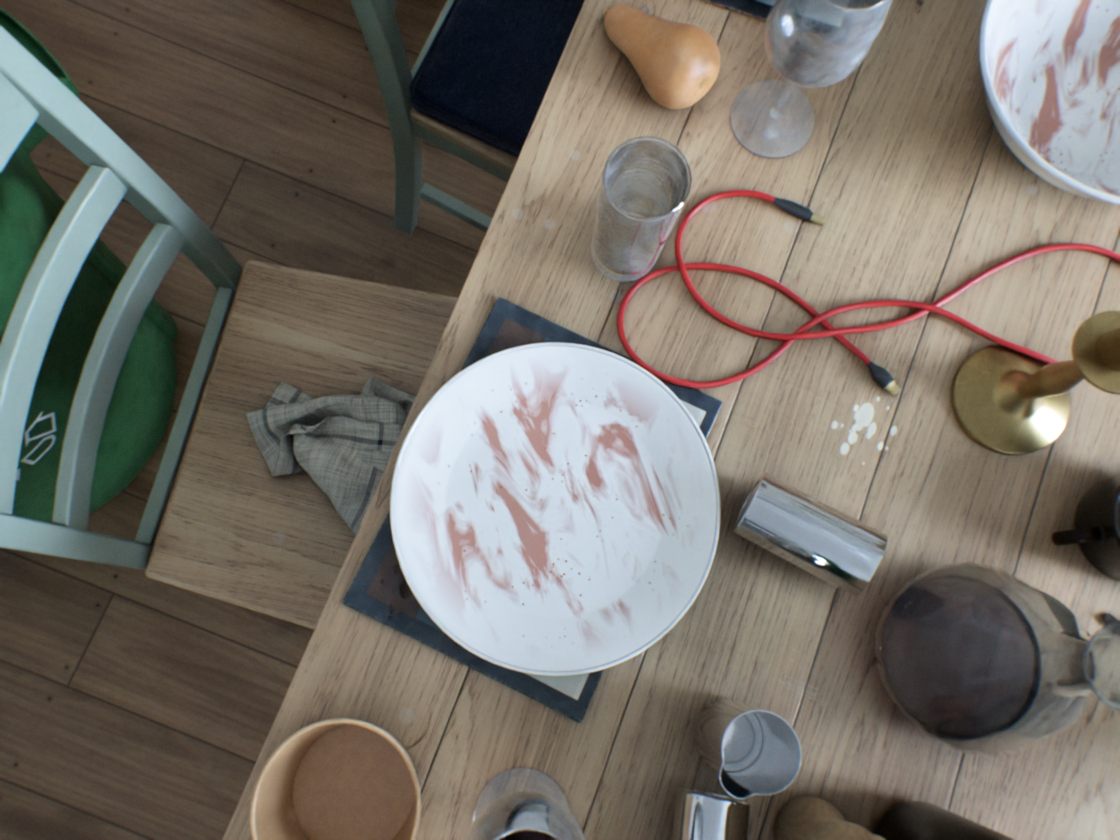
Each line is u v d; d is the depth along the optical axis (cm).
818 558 78.4
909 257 89.2
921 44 93.3
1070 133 90.7
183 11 176.0
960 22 93.8
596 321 87.3
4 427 87.1
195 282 166.3
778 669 81.7
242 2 176.6
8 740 151.4
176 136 171.3
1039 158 80.3
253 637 155.0
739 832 74.4
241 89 173.4
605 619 80.6
